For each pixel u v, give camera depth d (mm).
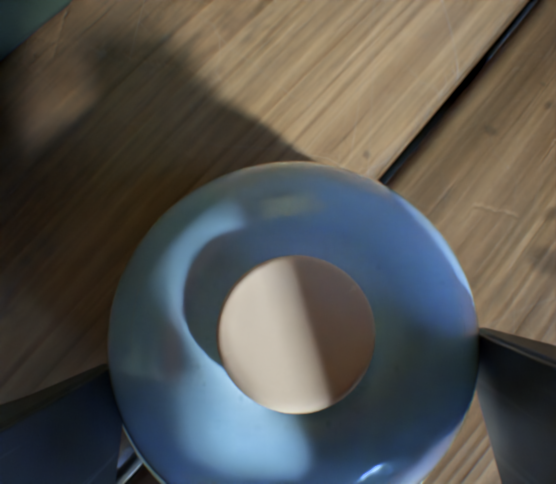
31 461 80
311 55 155
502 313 137
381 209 102
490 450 130
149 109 152
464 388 98
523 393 88
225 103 152
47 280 142
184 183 147
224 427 92
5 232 146
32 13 148
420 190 145
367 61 154
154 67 155
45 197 148
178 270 98
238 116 151
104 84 155
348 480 91
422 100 151
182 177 148
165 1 160
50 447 86
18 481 76
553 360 80
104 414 108
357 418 91
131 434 103
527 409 87
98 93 154
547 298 138
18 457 77
